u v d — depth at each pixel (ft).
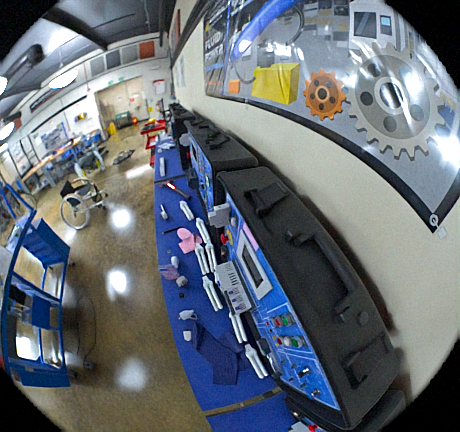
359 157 0.856
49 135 10.166
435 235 0.271
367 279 0.934
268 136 2.021
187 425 1.209
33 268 3.701
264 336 1.415
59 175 10.395
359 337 0.415
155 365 2.623
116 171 9.626
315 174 1.431
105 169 10.103
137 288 4.269
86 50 5.227
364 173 0.860
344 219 1.185
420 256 0.397
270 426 0.535
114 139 16.353
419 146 0.306
